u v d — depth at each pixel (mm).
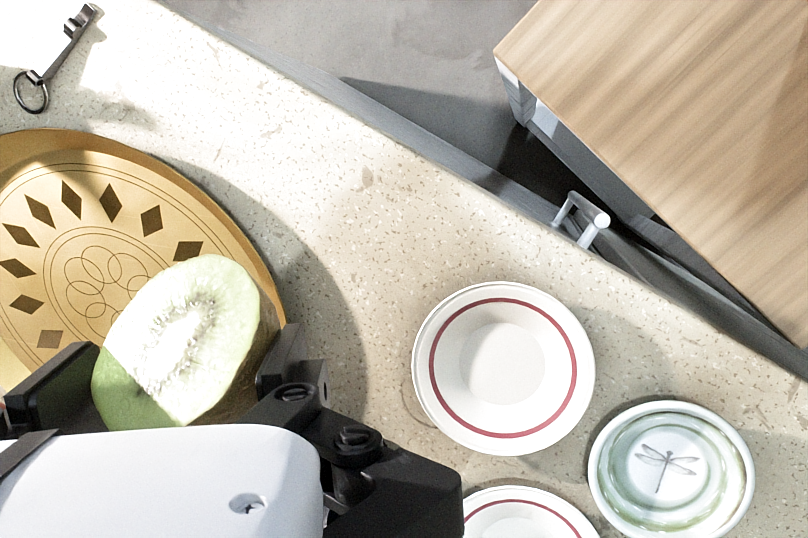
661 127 443
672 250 776
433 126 1314
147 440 126
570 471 442
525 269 427
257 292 191
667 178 447
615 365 425
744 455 395
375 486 133
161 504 102
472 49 1276
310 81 811
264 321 190
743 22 423
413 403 457
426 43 1292
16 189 490
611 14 438
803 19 416
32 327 506
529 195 1071
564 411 421
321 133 441
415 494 127
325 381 191
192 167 463
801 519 417
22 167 486
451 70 1290
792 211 435
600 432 434
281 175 451
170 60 454
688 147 441
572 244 423
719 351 411
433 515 124
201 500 103
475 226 430
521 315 423
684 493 420
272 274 463
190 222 466
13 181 489
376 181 438
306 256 456
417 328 448
